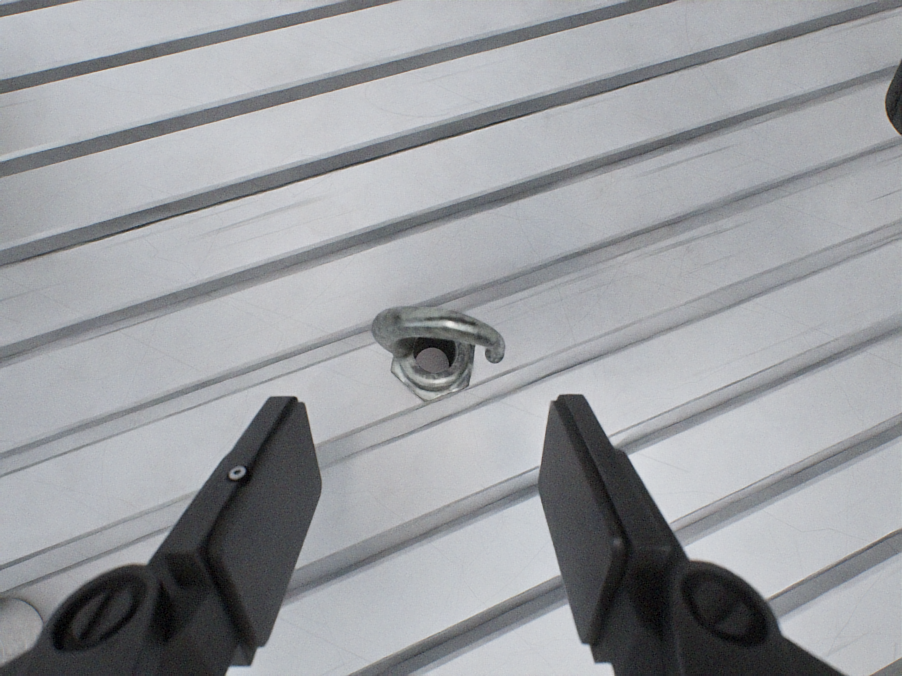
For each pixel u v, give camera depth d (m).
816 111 0.205
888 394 0.177
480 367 0.166
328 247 0.176
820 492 0.167
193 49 0.184
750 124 0.215
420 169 0.181
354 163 0.192
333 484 0.153
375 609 0.146
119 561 0.142
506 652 0.146
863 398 0.176
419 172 0.181
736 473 0.165
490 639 0.147
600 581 0.060
